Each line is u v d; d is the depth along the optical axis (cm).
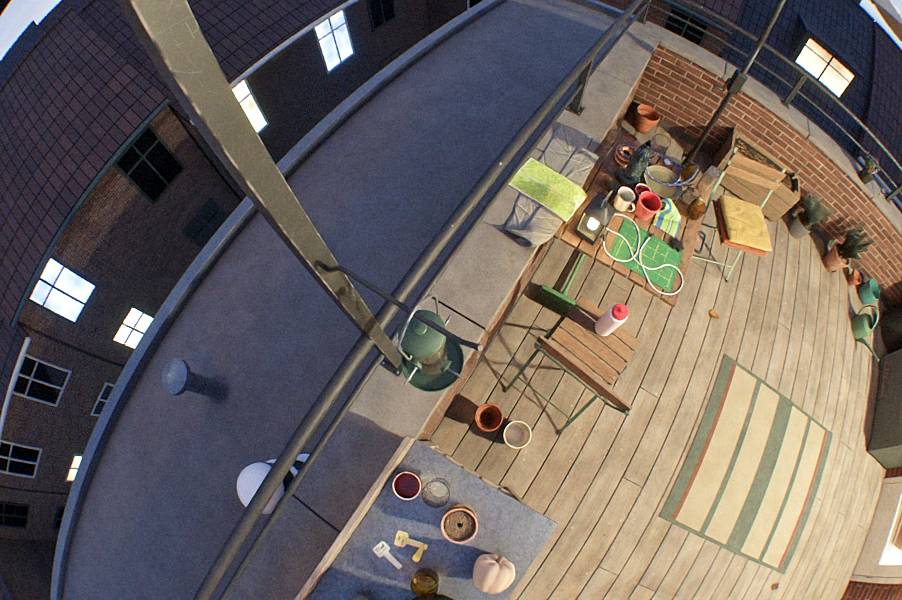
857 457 167.4
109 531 160.1
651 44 197.8
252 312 217.0
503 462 185.9
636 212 148.3
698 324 209.5
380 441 116.9
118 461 179.9
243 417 194.3
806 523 157.2
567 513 175.4
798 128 179.7
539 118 118.1
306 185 250.2
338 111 265.3
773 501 166.4
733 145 214.5
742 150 218.6
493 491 102.0
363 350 91.0
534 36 317.2
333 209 241.7
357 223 237.2
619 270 141.2
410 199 242.7
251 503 77.1
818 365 195.8
